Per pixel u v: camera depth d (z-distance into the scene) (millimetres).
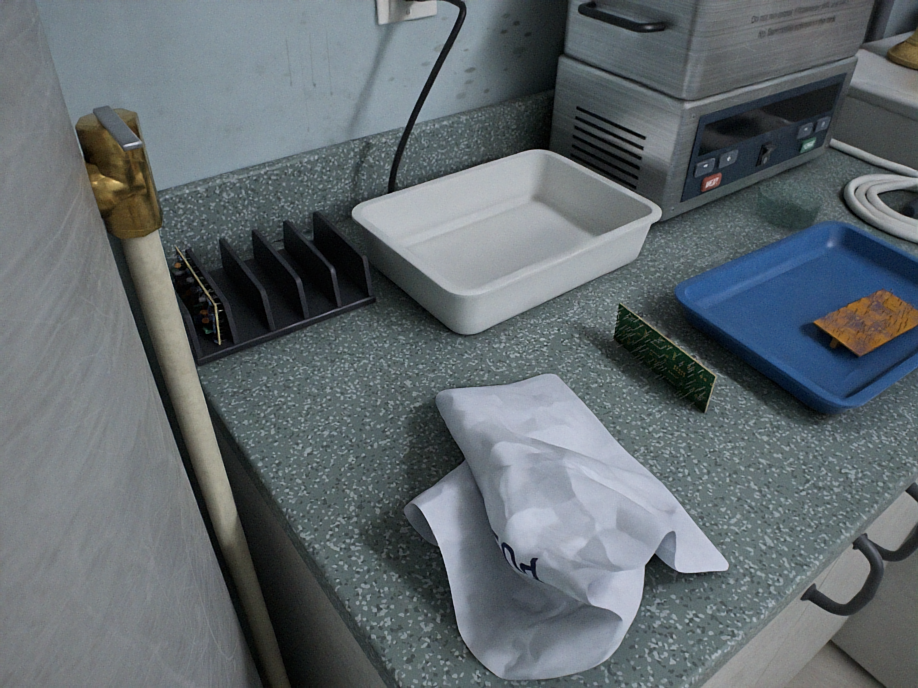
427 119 775
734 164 752
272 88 648
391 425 511
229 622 434
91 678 249
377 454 489
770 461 491
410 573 416
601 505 375
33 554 211
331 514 448
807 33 708
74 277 234
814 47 730
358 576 414
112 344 269
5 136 192
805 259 695
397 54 709
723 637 388
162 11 556
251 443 493
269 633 585
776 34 675
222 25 591
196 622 351
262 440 496
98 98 561
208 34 588
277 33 623
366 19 668
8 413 196
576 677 369
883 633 1196
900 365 534
